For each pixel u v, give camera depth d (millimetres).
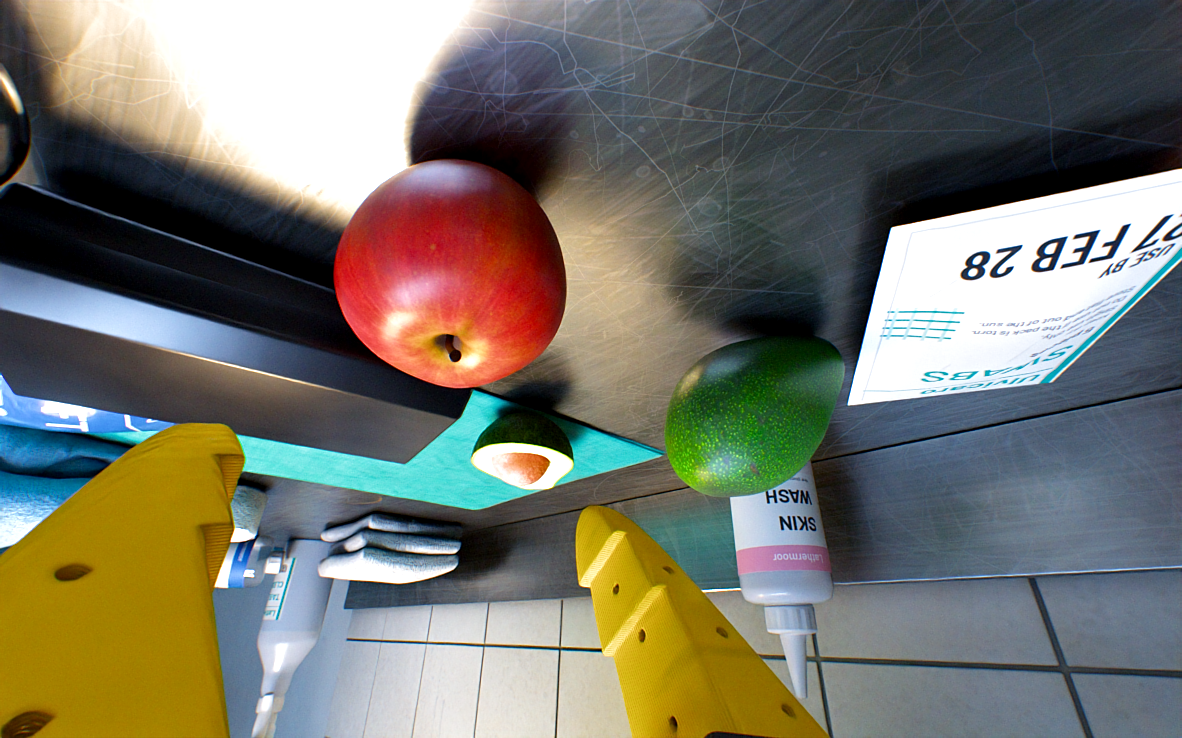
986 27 117
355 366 188
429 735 664
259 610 1325
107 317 151
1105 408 310
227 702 1248
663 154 149
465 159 151
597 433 358
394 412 207
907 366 232
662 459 421
